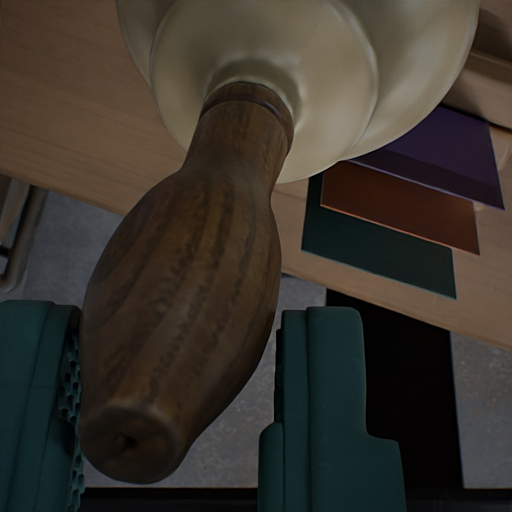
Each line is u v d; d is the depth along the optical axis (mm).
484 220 489
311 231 409
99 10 458
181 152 485
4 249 1639
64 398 154
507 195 482
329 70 224
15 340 158
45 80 474
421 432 855
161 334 147
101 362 146
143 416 140
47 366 155
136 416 140
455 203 419
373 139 282
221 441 1775
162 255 156
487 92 434
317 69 223
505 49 452
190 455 1793
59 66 470
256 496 608
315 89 224
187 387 145
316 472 142
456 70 275
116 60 467
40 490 141
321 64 223
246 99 209
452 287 407
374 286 509
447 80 275
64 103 478
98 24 460
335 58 224
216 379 149
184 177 176
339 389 153
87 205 1594
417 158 395
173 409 141
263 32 221
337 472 142
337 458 144
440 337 955
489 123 445
